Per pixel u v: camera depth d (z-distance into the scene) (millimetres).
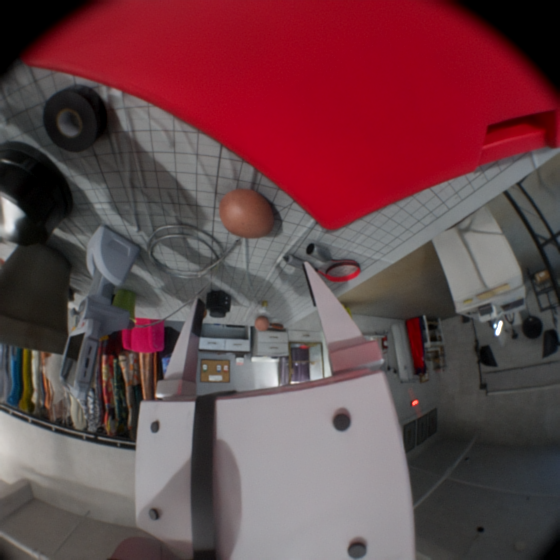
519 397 2002
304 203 128
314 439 52
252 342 2970
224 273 396
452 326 4412
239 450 57
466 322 3909
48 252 198
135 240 257
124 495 1591
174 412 74
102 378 1738
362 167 92
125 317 260
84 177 121
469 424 3233
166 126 104
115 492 1550
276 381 2983
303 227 262
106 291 228
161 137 113
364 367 73
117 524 1303
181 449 64
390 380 3830
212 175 170
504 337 2720
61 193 115
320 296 102
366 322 4026
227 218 180
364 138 72
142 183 160
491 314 1111
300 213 234
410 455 3470
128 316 272
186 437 66
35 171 66
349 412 53
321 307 98
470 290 973
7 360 1072
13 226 79
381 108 52
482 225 805
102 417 1612
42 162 68
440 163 71
